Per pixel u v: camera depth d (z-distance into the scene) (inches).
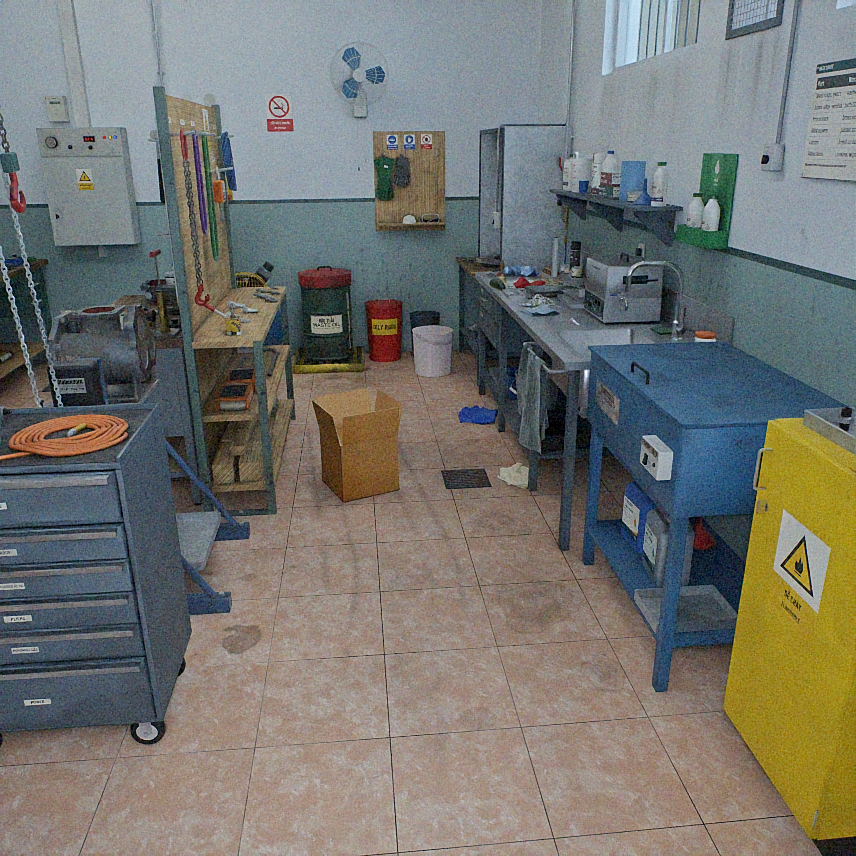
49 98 218.54
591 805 79.85
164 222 235.95
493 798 80.85
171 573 91.34
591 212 186.87
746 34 110.74
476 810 79.40
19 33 214.54
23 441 78.02
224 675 100.18
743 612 82.94
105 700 82.37
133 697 82.59
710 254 125.20
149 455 84.09
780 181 103.71
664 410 87.10
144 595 79.92
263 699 95.75
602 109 175.40
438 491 153.16
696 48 126.84
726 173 117.67
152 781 83.37
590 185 175.14
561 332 137.56
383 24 222.87
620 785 82.32
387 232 243.60
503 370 178.92
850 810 70.80
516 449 173.95
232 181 169.12
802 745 72.40
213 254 150.16
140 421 85.03
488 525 139.26
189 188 127.26
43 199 230.23
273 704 94.88
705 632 95.72
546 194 204.66
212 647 105.84
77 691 81.64
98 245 234.88
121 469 74.21
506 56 229.09
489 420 189.89
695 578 107.68
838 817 70.96
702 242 119.74
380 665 101.89
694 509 86.57
